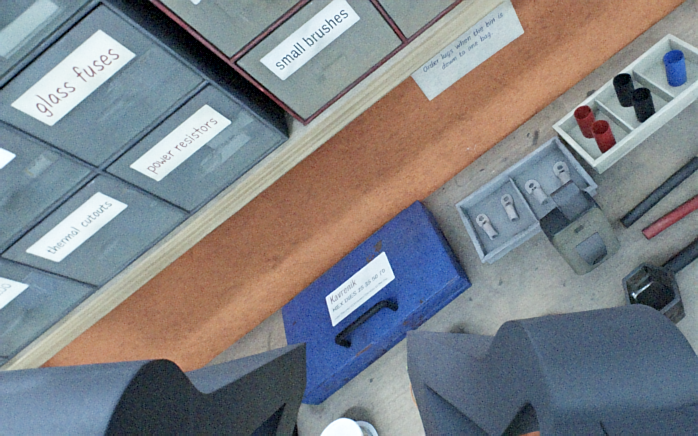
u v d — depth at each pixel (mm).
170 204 373
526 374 51
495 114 686
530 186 630
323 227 687
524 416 55
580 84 692
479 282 593
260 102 375
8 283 358
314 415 604
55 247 355
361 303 613
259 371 76
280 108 407
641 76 614
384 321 580
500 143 705
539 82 682
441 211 688
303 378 106
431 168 702
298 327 644
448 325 581
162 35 303
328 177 631
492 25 585
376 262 639
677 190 534
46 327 399
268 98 397
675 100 564
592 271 530
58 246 355
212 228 395
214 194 384
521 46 626
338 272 664
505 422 57
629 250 523
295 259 705
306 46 337
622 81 615
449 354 80
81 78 291
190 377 70
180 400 50
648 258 508
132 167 340
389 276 615
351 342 587
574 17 632
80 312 394
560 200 413
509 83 659
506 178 646
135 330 662
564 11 619
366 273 637
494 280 584
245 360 85
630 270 510
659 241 512
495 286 579
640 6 669
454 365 77
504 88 661
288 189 616
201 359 762
